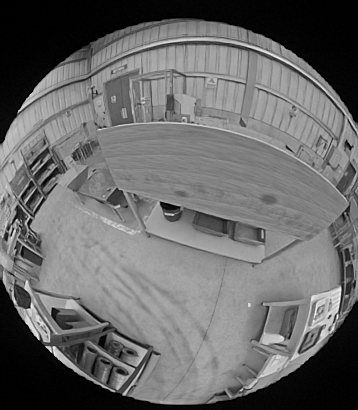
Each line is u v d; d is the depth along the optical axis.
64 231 1.423
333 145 0.966
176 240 1.254
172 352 0.643
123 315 0.880
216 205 0.611
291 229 0.534
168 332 0.814
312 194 0.323
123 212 1.718
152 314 0.936
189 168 0.488
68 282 0.952
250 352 0.531
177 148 0.428
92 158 2.980
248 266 1.271
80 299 0.863
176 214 1.265
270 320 0.661
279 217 0.510
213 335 0.784
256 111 1.823
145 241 1.459
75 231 1.453
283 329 0.499
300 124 1.415
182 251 1.399
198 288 1.138
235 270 1.251
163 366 0.484
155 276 1.205
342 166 1.033
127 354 0.428
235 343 0.676
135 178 0.641
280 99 1.239
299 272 1.107
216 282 1.175
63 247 1.251
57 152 1.920
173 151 0.444
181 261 1.326
